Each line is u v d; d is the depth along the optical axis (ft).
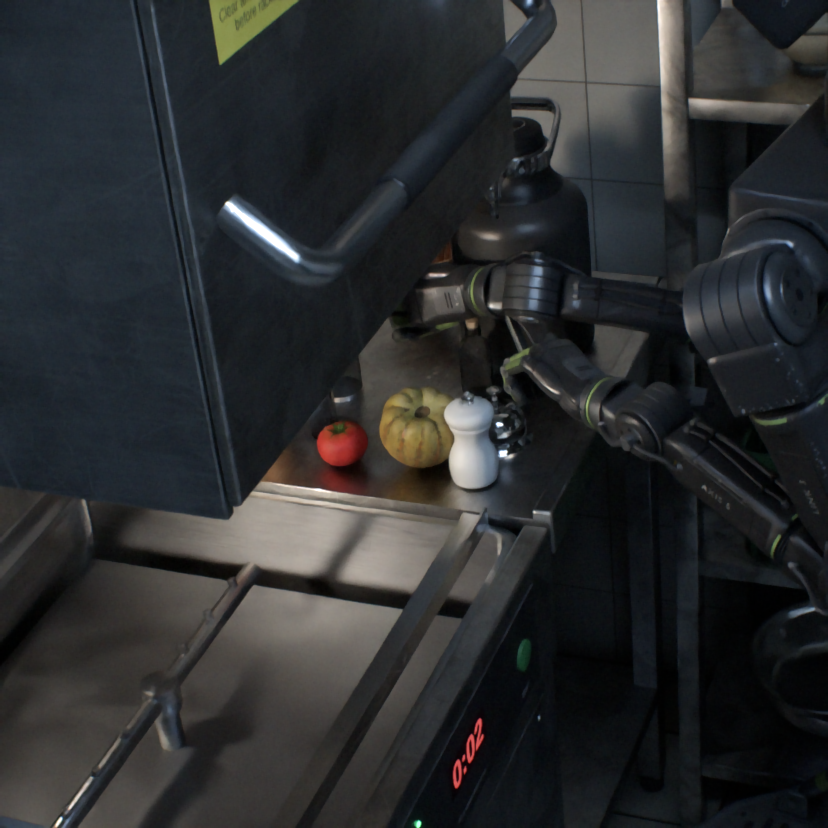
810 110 5.854
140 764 6.255
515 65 4.916
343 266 4.008
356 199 4.615
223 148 3.918
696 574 8.235
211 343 3.981
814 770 8.726
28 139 3.852
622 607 10.049
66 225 3.941
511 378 6.590
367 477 6.883
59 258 3.999
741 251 5.361
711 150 8.383
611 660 10.288
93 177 3.843
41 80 3.756
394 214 4.235
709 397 6.416
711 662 10.028
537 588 6.463
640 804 9.299
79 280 4.012
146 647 6.811
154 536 7.229
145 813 6.043
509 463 6.868
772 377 5.195
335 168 4.473
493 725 6.148
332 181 4.466
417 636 6.050
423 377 7.473
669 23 6.868
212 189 3.894
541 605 6.535
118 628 6.927
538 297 6.802
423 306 7.197
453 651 5.982
